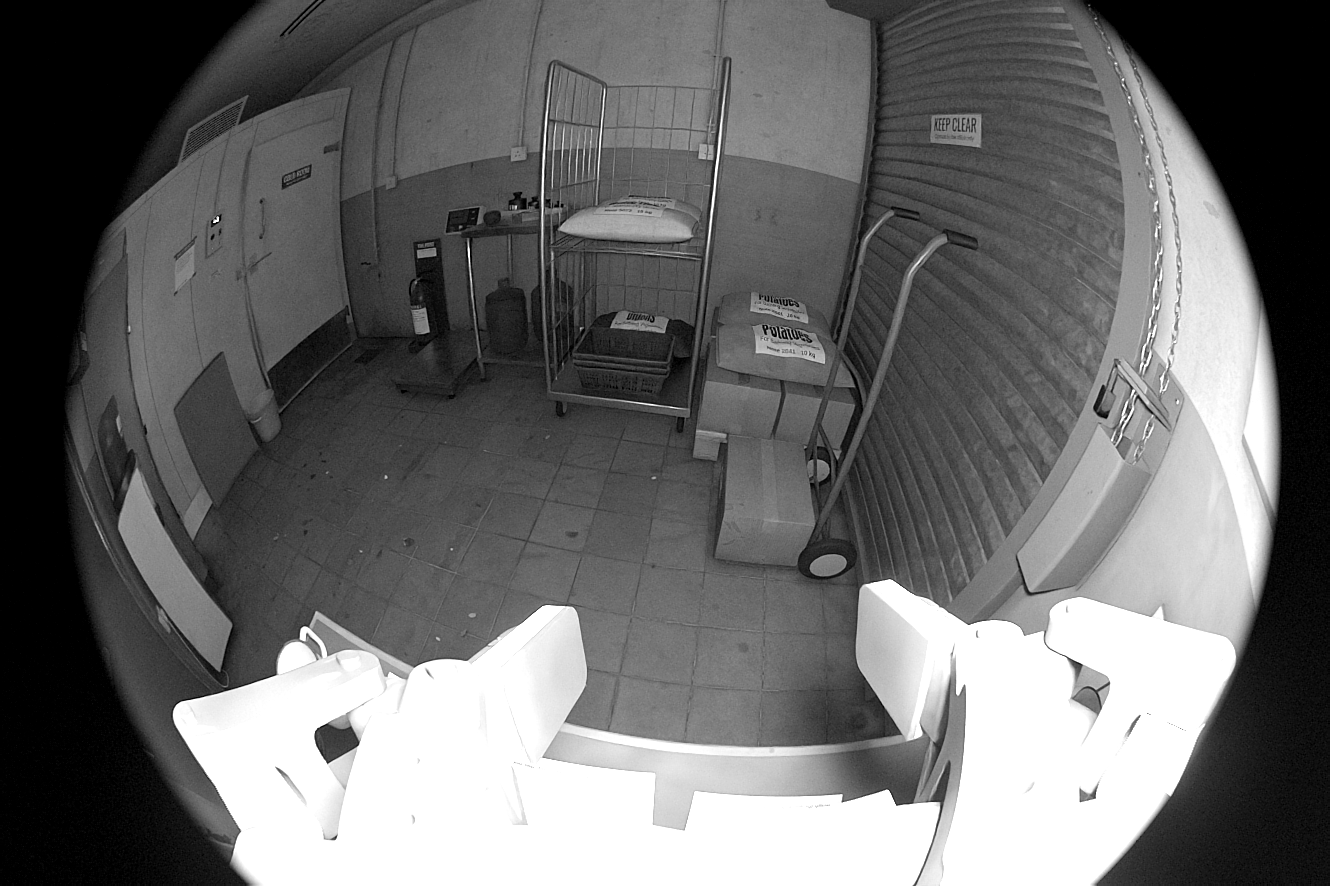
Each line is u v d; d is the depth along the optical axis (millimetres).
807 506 1282
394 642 973
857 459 1562
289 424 1688
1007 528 611
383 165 1677
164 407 517
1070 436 425
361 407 1863
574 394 1766
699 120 1565
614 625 1164
